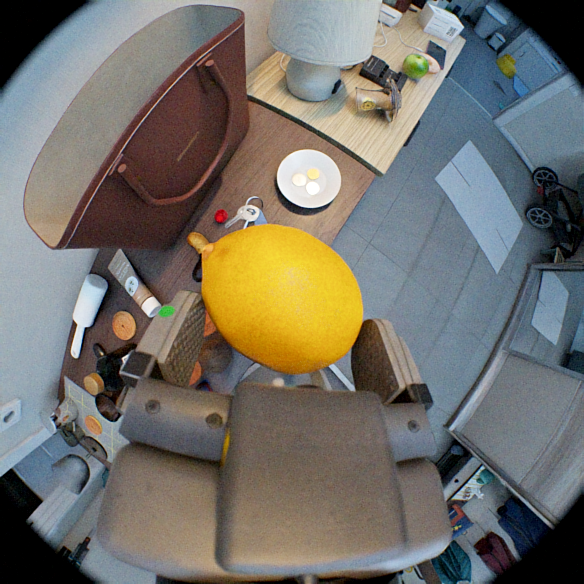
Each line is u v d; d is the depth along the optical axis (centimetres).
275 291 8.8
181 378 8.8
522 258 134.9
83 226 14.7
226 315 9.4
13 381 22.0
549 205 115.0
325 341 9.7
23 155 12.3
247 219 36.9
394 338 10.3
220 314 9.6
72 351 35.6
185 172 25.0
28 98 8.2
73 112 12.7
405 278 128.1
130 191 18.0
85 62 11.5
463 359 135.6
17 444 22.1
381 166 43.4
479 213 128.3
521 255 134.7
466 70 120.2
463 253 130.0
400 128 43.0
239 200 37.4
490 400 118.2
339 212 38.6
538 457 59.2
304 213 38.2
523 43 75.1
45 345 30.9
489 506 84.7
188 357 9.9
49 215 16.2
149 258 36.9
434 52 40.5
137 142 14.8
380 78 39.5
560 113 62.6
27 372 26.2
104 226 17.5
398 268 127.4
